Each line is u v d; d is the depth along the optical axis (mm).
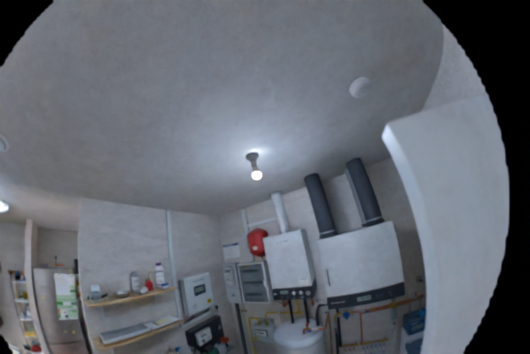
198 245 2070
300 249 1502
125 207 1390
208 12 256
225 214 2523
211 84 494
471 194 72
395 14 152
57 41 139
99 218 1142
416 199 134
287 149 1009
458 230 83
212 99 561
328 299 1152
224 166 1100
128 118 538
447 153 98
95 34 201
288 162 1193
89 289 880
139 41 283
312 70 467
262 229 1958
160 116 581
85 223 1023
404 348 712
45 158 521
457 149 86
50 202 952
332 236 1292
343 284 1113
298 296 1412
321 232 1373
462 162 82
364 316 1233
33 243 1193
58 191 848
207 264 2090
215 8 248
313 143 973
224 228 2492
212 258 2208
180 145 794
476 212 64
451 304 65
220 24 296
